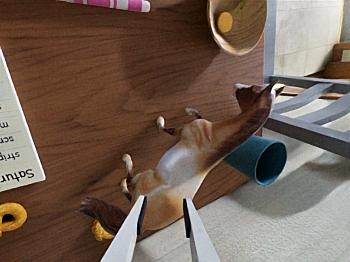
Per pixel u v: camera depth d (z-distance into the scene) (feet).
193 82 0.956
